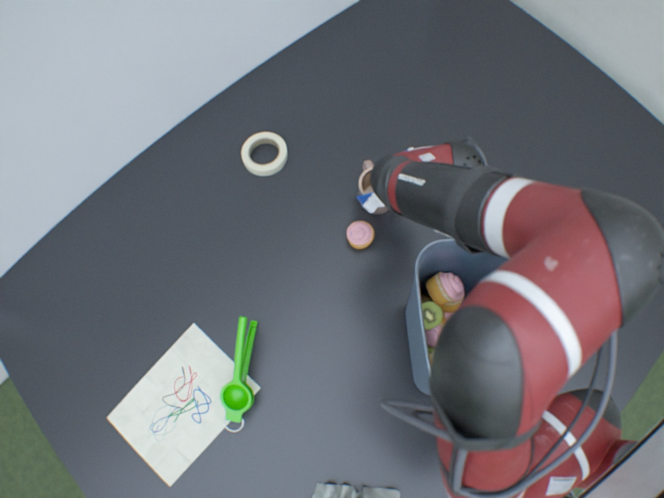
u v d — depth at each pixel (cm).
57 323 100.4
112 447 91.7
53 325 100.2
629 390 97.1
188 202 110.9
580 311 31.2
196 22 96.6
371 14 132.2
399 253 107.4
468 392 32.4
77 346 98.8
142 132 110.6
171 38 94.9
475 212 48.5
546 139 118.6
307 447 93.2
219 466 91.4
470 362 31.5
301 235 108.5
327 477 91.2
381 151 116.2
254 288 104.2
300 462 92.2
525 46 129.7
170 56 98.8
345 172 114.1
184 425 94.0
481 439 34.0
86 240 107.4
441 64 126.1
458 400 33.7
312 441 93.6
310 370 98.5
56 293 102.8
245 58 118.8
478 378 31.3
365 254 107.2
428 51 127.6
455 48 128.3
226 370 98.1
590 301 31.5
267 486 90.3
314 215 110.2
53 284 103.5
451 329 33.6
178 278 104.7
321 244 107.9
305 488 90.4
